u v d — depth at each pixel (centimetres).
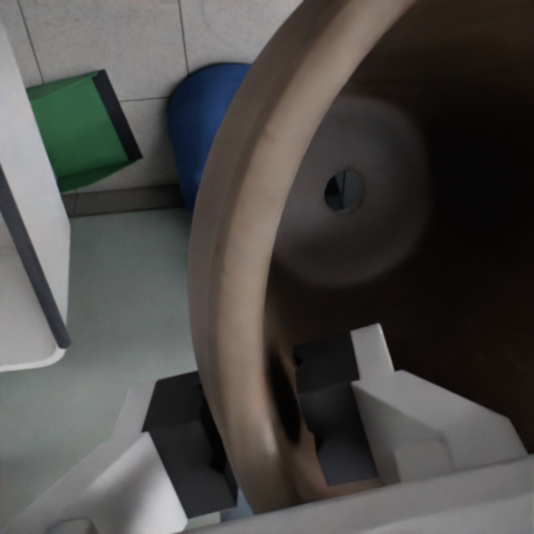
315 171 17.5
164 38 134.3
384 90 17.0
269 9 132.1
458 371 15.5
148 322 132.8
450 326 16.7
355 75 15.9
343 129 17.4
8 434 116.5
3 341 91.3
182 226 152.0
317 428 9.9
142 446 9.8
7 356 89.7
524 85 14.2
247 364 7.8
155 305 135.8
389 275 18.6
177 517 10.3
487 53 13.6
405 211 18.5
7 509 107.1
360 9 7.2
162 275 141.6
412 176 18.2
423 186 18.4
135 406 10.7
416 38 12.8
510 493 5.7
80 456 113.1
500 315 16.1
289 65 7.4
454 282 17.5
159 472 10.0
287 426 10.9
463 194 17.8
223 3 130.3
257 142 7.4
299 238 17.8
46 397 121.5
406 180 18.2
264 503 8.5
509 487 5.8
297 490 9.2
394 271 18.6
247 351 7.8
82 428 116.8
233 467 8.6
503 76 14.3
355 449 10.0
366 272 18.6
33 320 93.5
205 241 8.5
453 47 13.7
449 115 16.9
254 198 7.4
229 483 10.4
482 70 14.5
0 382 124.1
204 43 135.9
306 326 16.2
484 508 5.6
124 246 148.1
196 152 126.7
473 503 5.7
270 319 13.9
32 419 118.4
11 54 79.1
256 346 7.8
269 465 8.3
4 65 75.2
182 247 147.2
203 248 8.6
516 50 13.1
